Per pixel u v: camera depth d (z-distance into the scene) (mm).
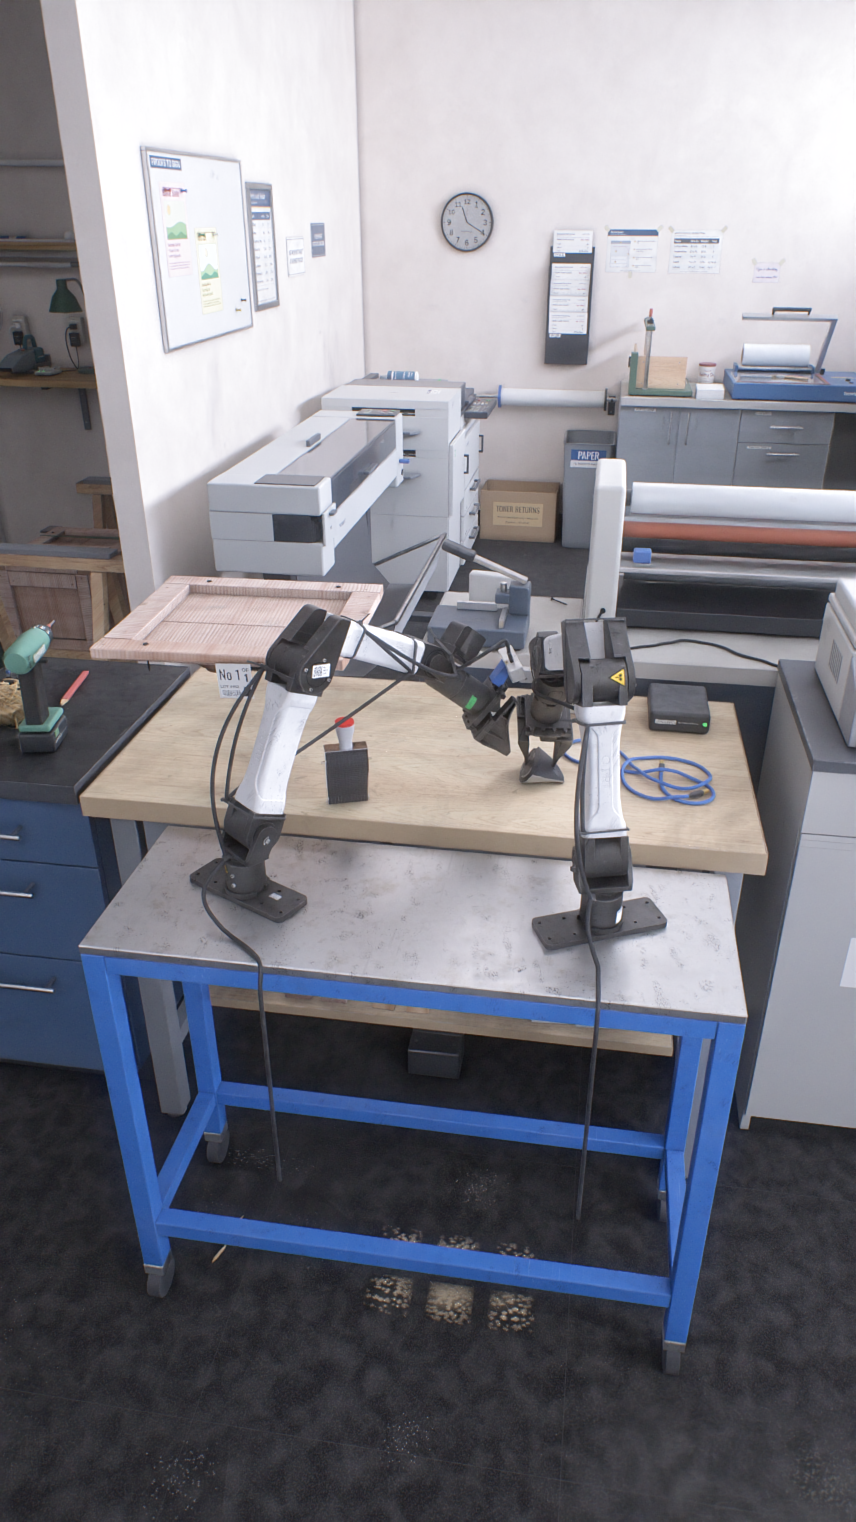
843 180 5429
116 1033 1583
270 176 4325
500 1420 1701
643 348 5955
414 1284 1916
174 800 1823
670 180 5545
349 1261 1761
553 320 5889
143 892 1628
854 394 5332
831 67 5212
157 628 1879
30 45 4509
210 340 3814
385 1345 1813
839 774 1797
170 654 1732
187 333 3572
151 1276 1859
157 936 1529
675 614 2390
